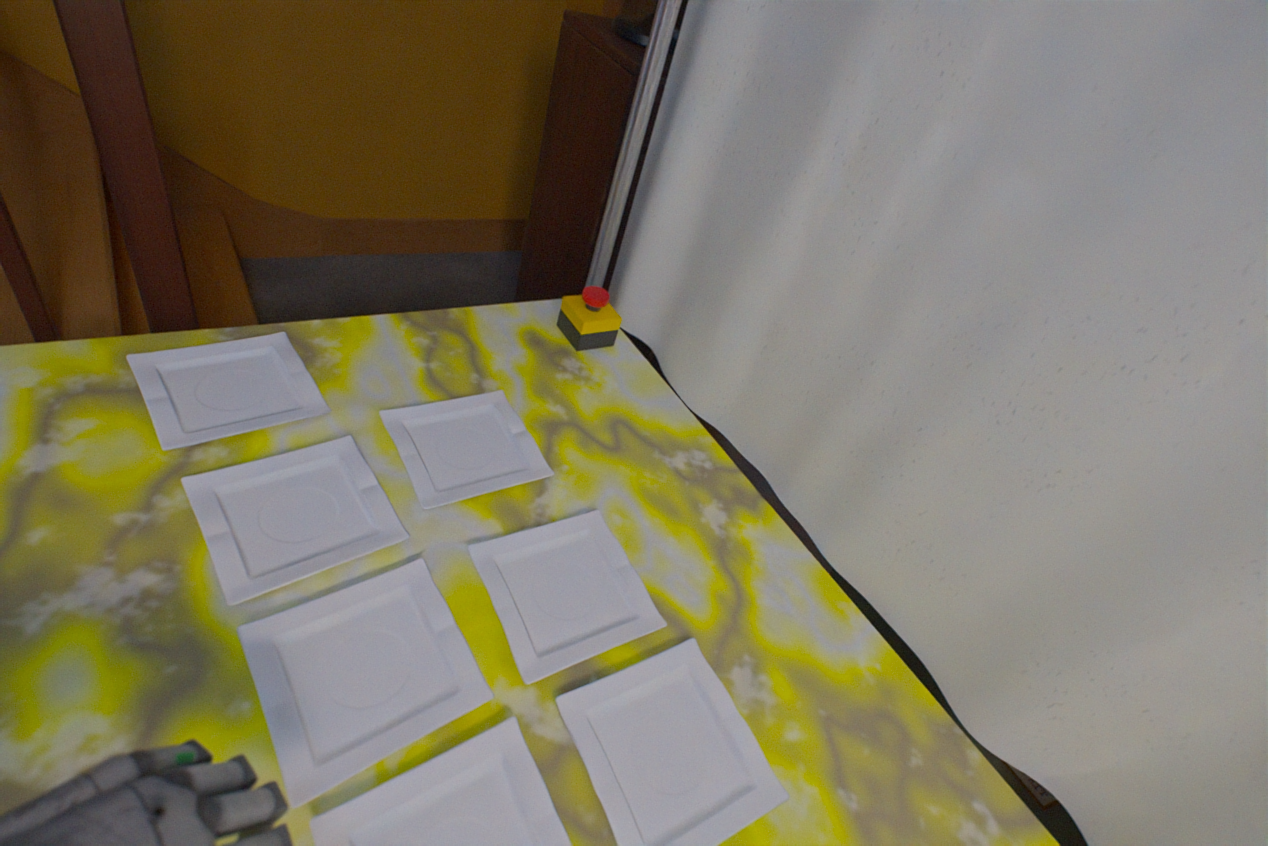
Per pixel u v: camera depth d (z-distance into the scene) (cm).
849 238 66.9
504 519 68.4
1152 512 50.2
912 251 62.3
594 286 93.8
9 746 44.3
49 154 160.4
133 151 100.8
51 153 160.9
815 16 65.4
